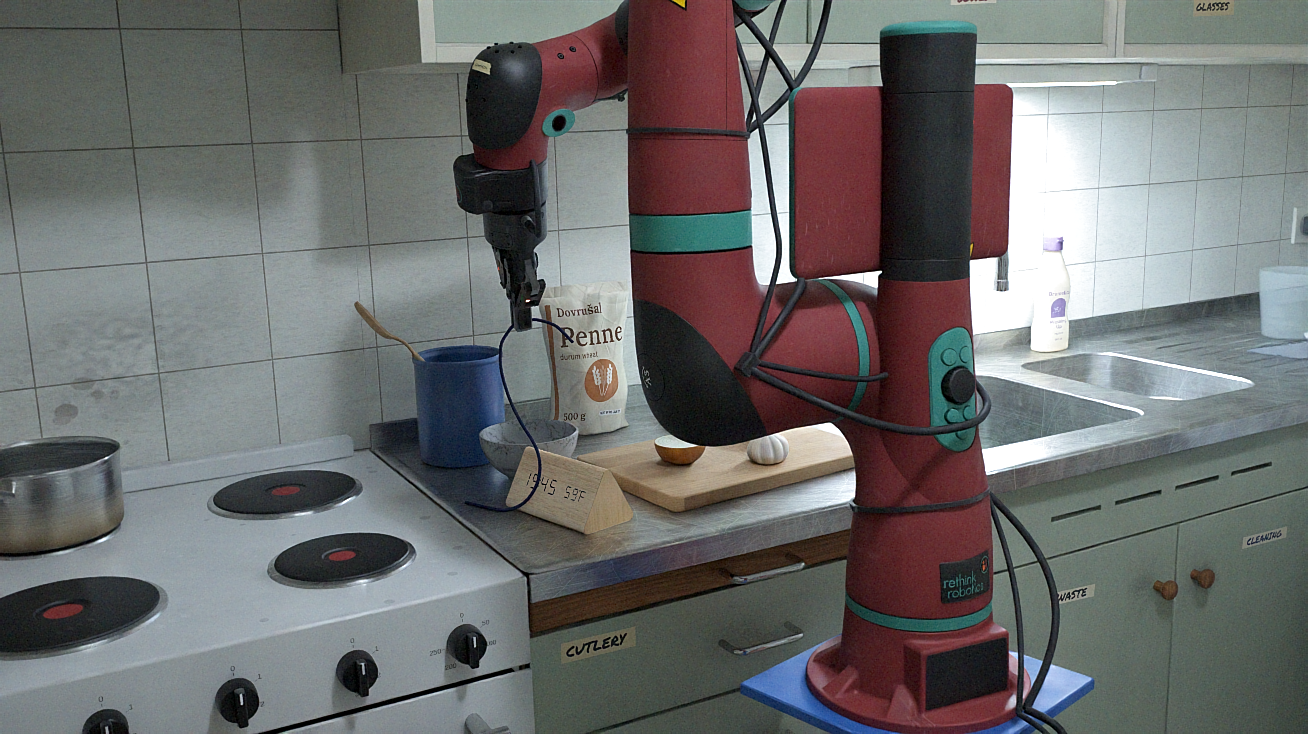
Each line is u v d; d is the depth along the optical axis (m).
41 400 1.572
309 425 1.748
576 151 1.880
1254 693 2.015
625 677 1.398
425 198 1.776
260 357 1.699
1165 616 1.866
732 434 1.051
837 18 1.673
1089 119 2.406
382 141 1.732
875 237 1.067
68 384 1.585
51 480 1.361
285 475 1.643
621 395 1.842
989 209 1.132
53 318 1.563
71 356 1.581
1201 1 2.040
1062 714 1.785
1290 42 2.170
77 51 1.526
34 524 1.362
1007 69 2.078
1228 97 2.596
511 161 1.347
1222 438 1.823
